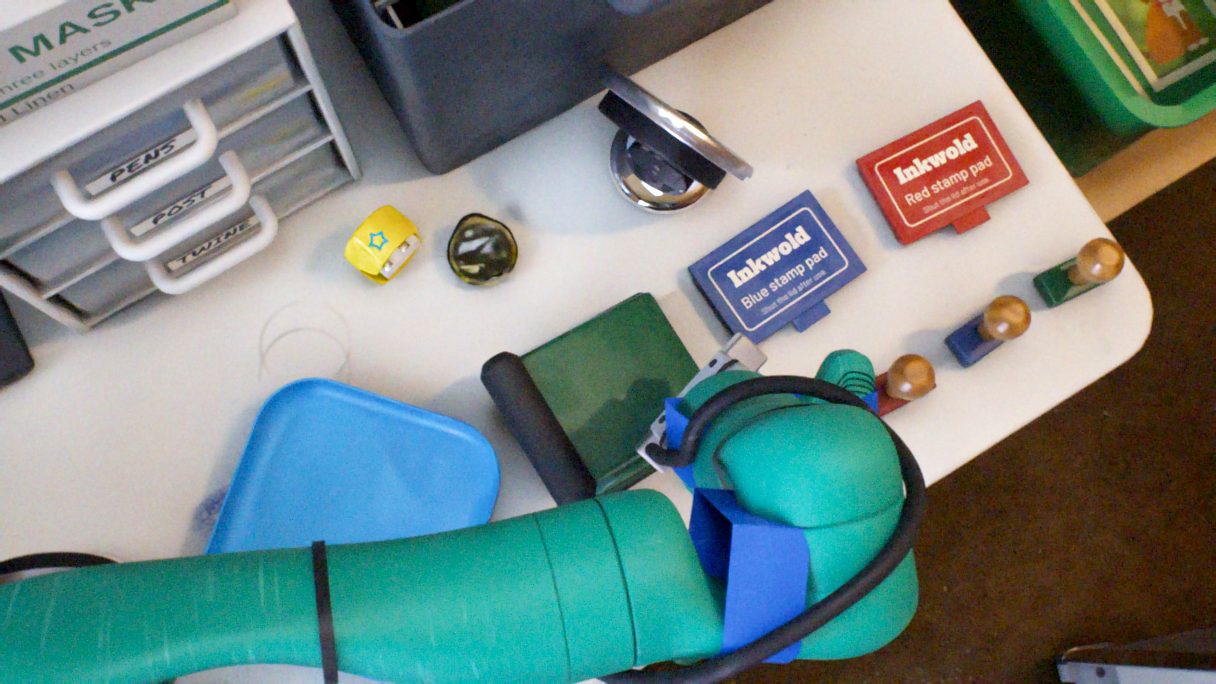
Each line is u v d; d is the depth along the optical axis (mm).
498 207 1002
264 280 980
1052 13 1069
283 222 991
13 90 690
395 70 805
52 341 962
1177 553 1708
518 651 524
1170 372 1764
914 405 982
